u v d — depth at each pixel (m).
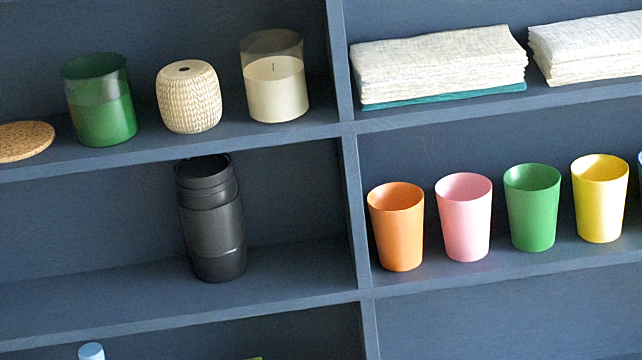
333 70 1.310
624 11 1.455
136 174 1.501
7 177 1.333
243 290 1.484
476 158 1.539
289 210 1.550
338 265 1.511
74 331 1.446
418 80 1.346
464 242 1.466
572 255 1.473
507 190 1.458
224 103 1.422
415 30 1.441
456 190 1.501
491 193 1.453
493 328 1.680
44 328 1.457
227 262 1.484
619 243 1.486
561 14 1.449
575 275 1.648
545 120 1.521
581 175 1.503
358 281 1.454
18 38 1.396
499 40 1.375
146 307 1.473
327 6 1.271
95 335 1.452
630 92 1.357
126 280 1.534
